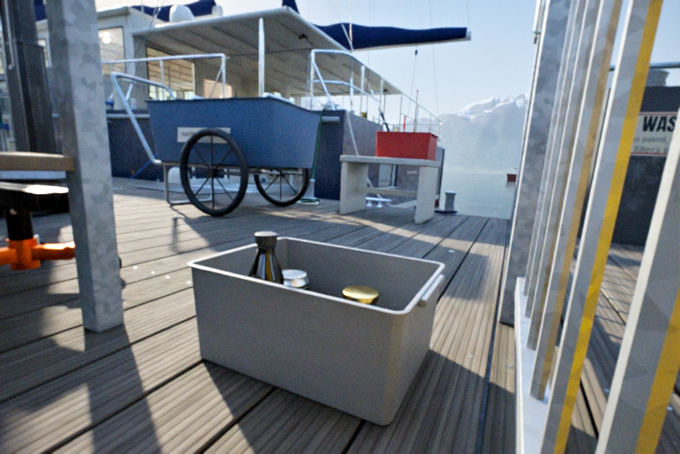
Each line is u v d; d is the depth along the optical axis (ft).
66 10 1.757
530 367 1.315
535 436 0.966
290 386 1.669
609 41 0.900
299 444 1.382
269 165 6.276
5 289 2.693
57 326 2.180
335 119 12.911
